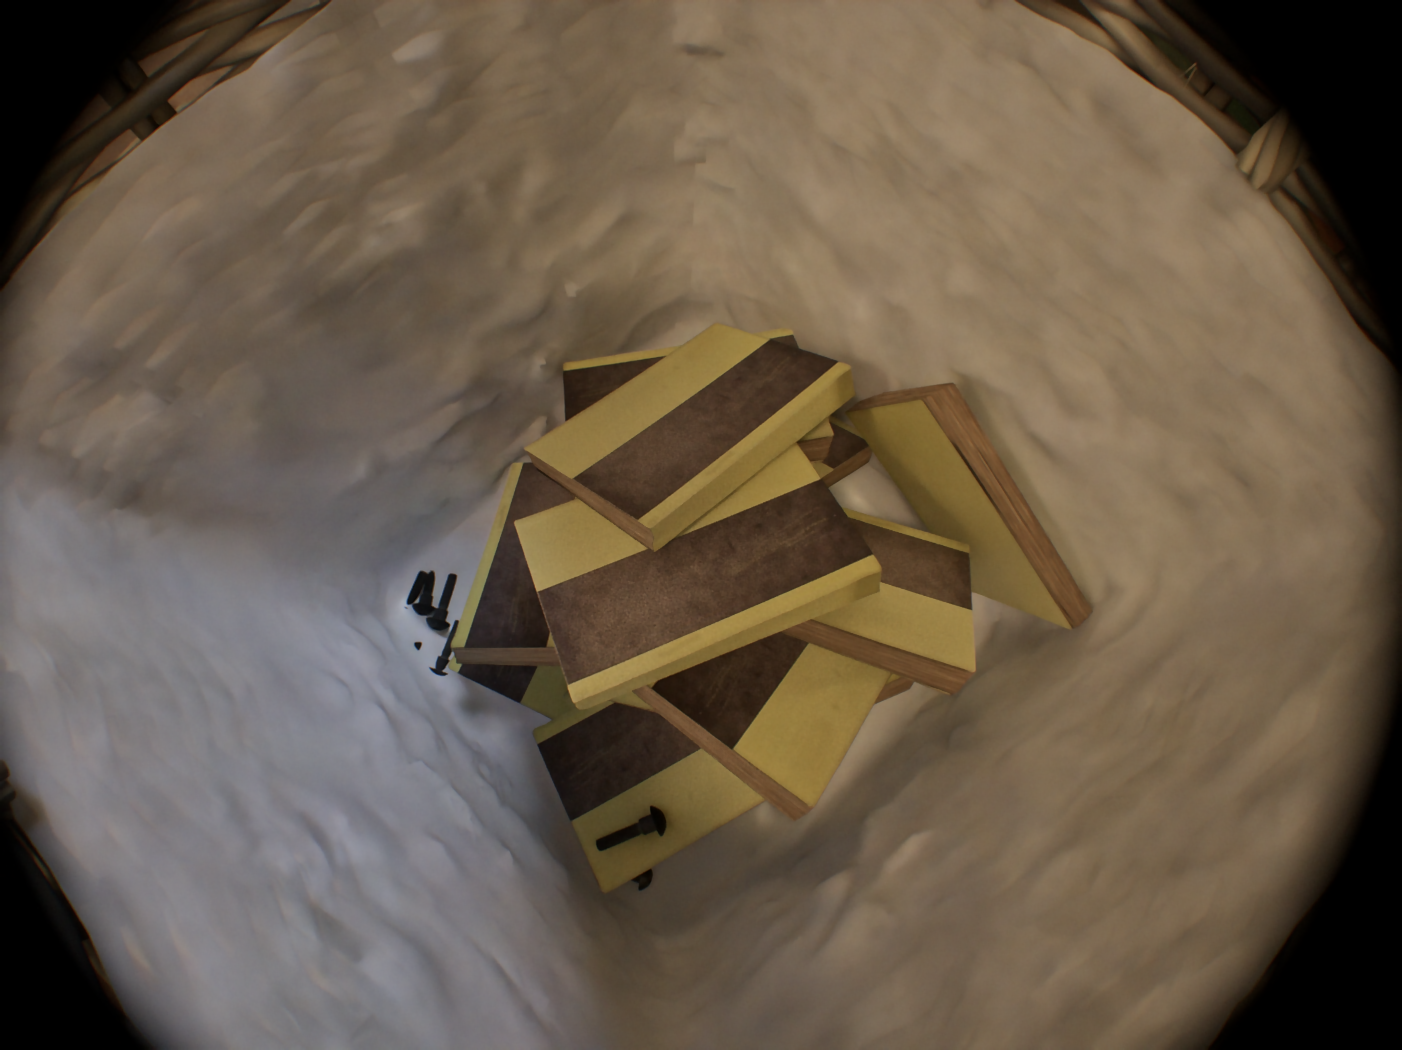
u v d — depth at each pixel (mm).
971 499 356
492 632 385
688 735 335
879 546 383
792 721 328
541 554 330
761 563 319
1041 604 369
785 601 307
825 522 329
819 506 334
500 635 383
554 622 309
